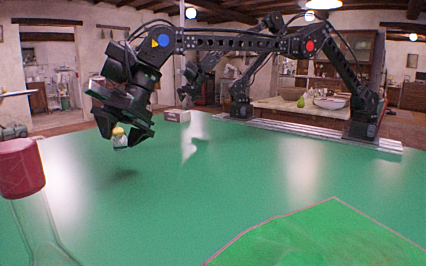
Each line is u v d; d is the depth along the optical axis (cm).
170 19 564.4
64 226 38.5
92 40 426.4
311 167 64.2
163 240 36.6
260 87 625.7
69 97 586.2
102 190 51.3
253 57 641.9
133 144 48.1
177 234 38.1
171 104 637.1
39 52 515.9
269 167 64.2
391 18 394.8
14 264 28.5
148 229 39.1
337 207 44.9
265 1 438.1
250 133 97.1
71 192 49.9
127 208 45.0
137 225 40.1
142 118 45.2
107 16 438.3
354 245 34.4
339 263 31.0
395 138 353.1
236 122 113.7
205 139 88.7
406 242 33.4
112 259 32.2
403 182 53.9
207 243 36.2
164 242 36.2
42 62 527.0
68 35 490.9
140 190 51.8
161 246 35.3
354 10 436.1
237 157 71.2
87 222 40.1
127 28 472.9
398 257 30.6
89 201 46.8
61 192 49.6
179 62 607.9
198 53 643.7
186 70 101.6
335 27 469.9
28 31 417.6
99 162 66.6
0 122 329.3
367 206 44.9
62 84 575.6
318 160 69.1
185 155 72.5
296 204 46.7
